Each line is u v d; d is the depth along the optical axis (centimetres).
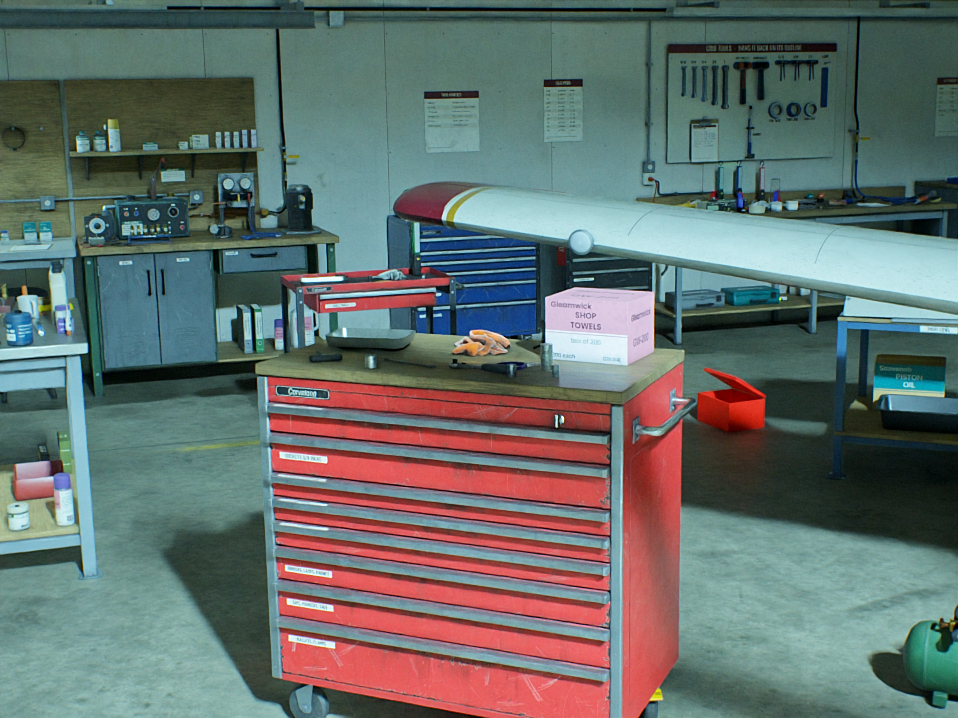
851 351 919.9
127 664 433.2
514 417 337.3
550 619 344.9
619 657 337.8
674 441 371.6
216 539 553.2
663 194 991.1
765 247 414.1
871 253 406.5
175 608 479.7
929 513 571.5
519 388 334.3
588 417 329.2
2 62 833.7
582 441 327.9
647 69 972.4
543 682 348.5
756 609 469.9
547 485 337.1
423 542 353.4
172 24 808.8
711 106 991.5
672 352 370.7
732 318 1033.4
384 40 907.4
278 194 903.7
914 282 391.0
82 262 864.3
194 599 487.9
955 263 397.7
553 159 962.2
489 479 343.4
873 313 603.4
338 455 360.5
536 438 335.8
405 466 352.7
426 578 356.8
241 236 841.1
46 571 519.3
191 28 810.3
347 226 922.9
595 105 964.7
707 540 542.1
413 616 360.7
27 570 520.8
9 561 531.2
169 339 825.3
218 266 834.7
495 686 354.6
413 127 924.9
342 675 374.0
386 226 931.8
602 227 433.9
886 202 1017.8
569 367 353.0
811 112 1019.1
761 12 933.1
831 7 1010.6
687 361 895.6
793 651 434.6
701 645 440.4
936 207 995.8
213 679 421.0
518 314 910.3
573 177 969.7
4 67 834.6
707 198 1004.8
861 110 1035.5
